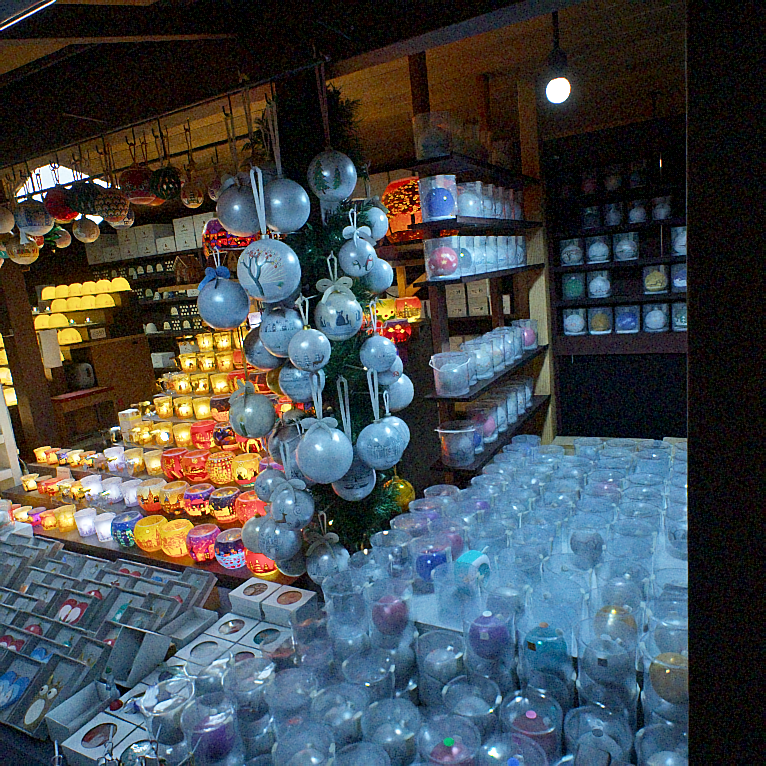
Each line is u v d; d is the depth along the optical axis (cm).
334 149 121.2
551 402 233.8
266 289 102.9
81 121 152.4
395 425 128.5
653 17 167.9
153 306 495.6
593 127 305.5
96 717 113.0
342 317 114.0
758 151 29.2
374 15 109.2
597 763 40.1
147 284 493.2
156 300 456.4
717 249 31.0
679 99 270.1
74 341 302.0
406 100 224.8
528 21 161.2
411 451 222.8
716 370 32.3
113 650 126.2
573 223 233.5
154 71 137.2
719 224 30.7
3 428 243.8
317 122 118.4
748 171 29.6
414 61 157.1
